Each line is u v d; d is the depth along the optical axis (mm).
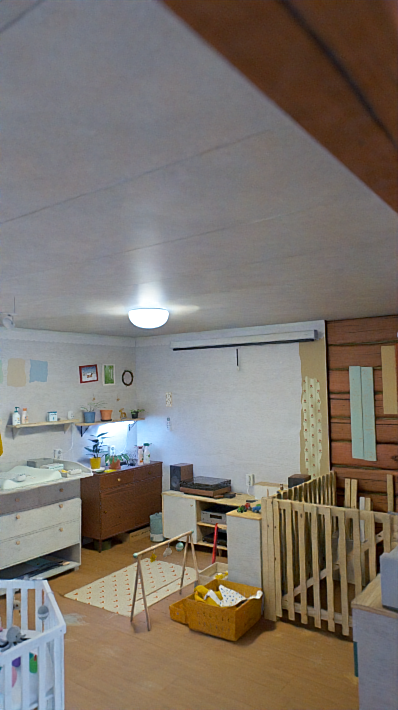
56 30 821
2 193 1510
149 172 1384
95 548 5331
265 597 3715
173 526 5335
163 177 1418
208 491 5122
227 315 4408
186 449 5813
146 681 2962
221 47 556
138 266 2490
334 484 4765
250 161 1327
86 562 4965
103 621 3723
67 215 1719
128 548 5360
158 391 6085
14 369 4952
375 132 756
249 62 583
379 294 3477
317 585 3481
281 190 1534
